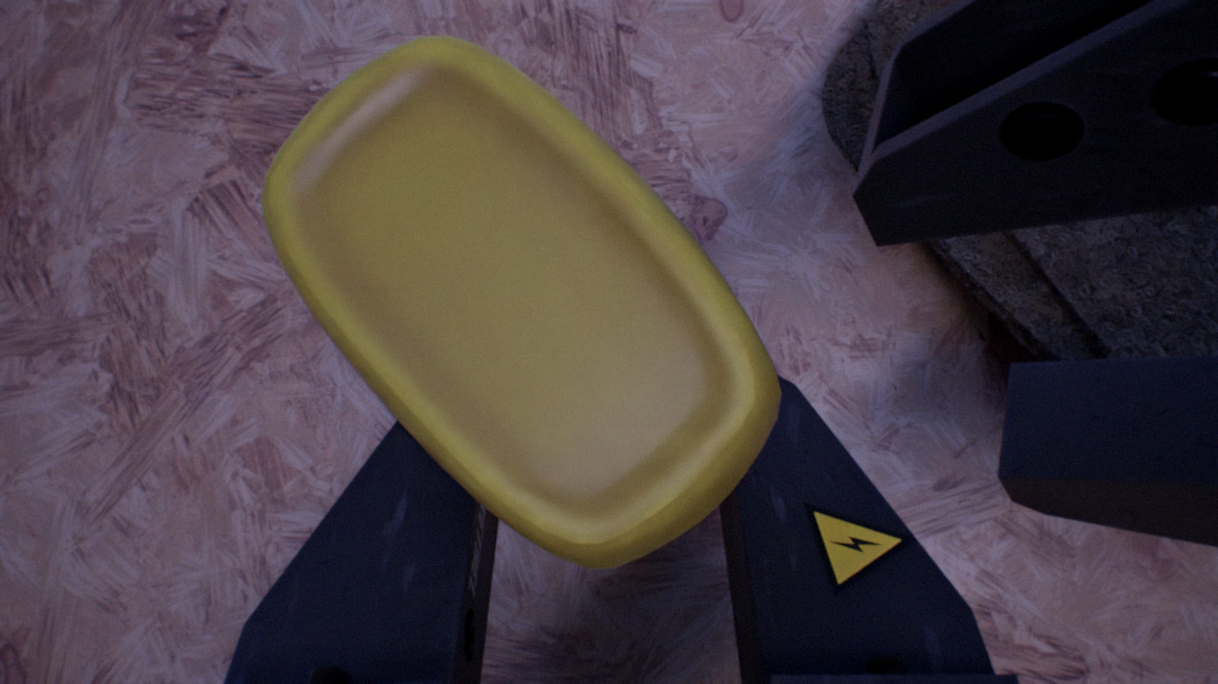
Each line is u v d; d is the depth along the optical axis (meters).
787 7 0.254
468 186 0.105
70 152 0.256
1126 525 0.161
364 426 0.248
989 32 0.113
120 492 0.248
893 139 0.108
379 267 0.104
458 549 0.149
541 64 0.254
